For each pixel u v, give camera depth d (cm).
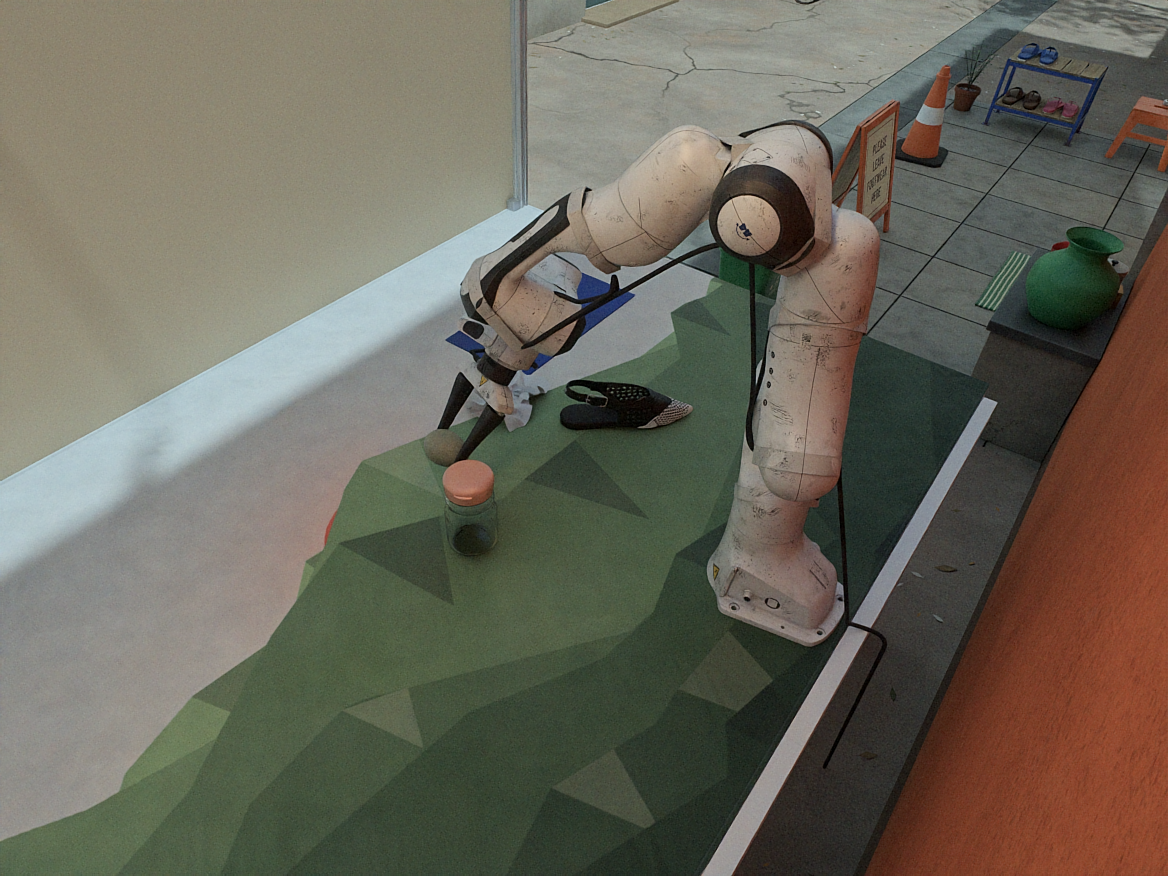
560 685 117.6
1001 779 77.9
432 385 167.0
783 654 123.1
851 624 126.2
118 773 105.4
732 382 172.1
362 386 165.8
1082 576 91.2
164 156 141.5
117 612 123.4
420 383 167.3
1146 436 97.3
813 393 100.2
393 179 187.0
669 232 97.1
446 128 193.9
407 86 178.8
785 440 101.7
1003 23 707.5
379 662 119.0
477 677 117.9
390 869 98.3
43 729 109.3
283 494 142.8
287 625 123.0
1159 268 213.1
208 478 144.9
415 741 110.3
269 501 141.4
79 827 100.3
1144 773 42.9
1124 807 43.2
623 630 125.0
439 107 189.2
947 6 740.0
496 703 115.0
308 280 179.3
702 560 135.9
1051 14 736.1
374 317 184.1
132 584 127.3
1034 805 61.3
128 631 121.0
